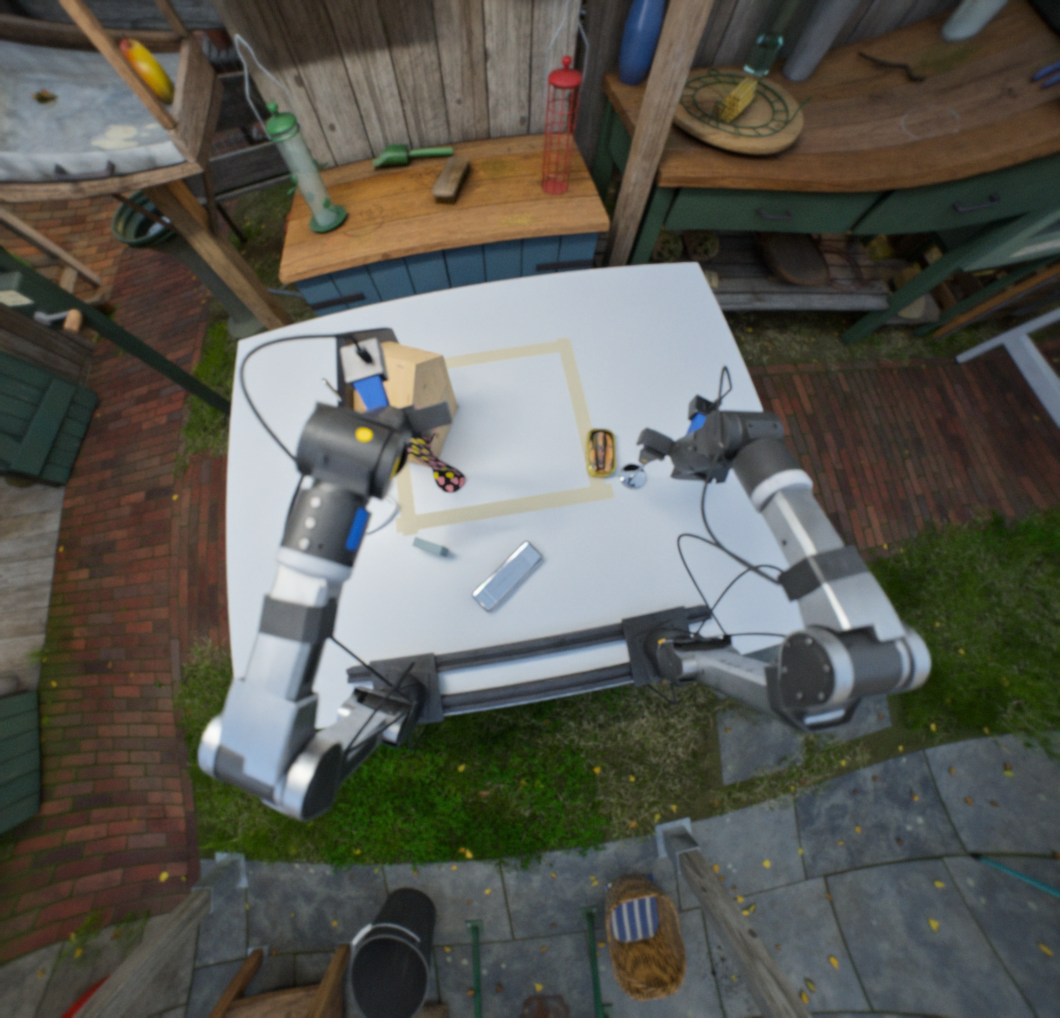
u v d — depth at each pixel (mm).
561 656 651
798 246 1296
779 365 1578
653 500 709
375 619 674
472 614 672
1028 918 1062
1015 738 1173
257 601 686
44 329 1520
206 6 946
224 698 1304
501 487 724
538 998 1032
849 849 1108
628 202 819
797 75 817
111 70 580
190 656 1354
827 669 208
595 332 798
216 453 1561
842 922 1057
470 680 646
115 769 1242
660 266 841
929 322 1529
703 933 1066
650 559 684
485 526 708
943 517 1390
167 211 680
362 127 792
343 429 242
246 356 240
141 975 838
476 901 1126
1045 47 795
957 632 1264
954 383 1551
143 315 1798
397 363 494
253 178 1393
